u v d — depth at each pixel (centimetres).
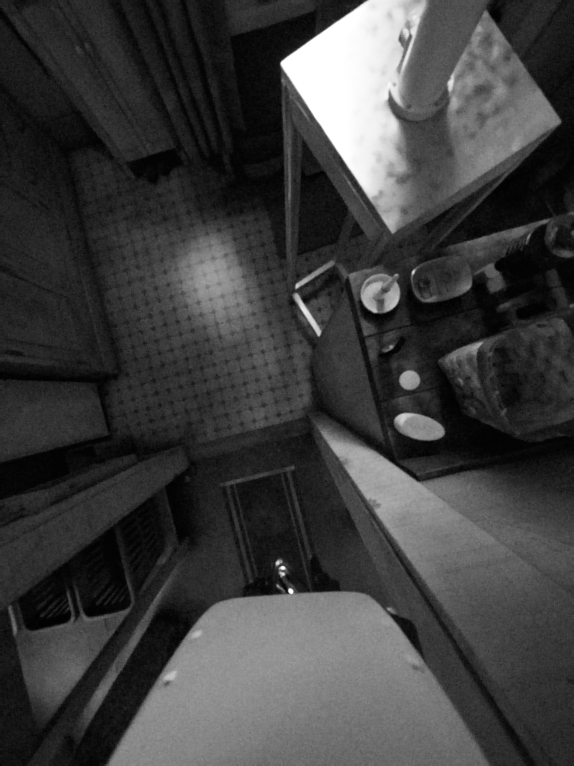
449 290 34.6
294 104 35.6
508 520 20.1
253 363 122.3
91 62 81.1
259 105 90.5
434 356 35.4
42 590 95.2
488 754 11.3
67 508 58.6
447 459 31.7
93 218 125.9
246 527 122.3
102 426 120.2
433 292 34.9
